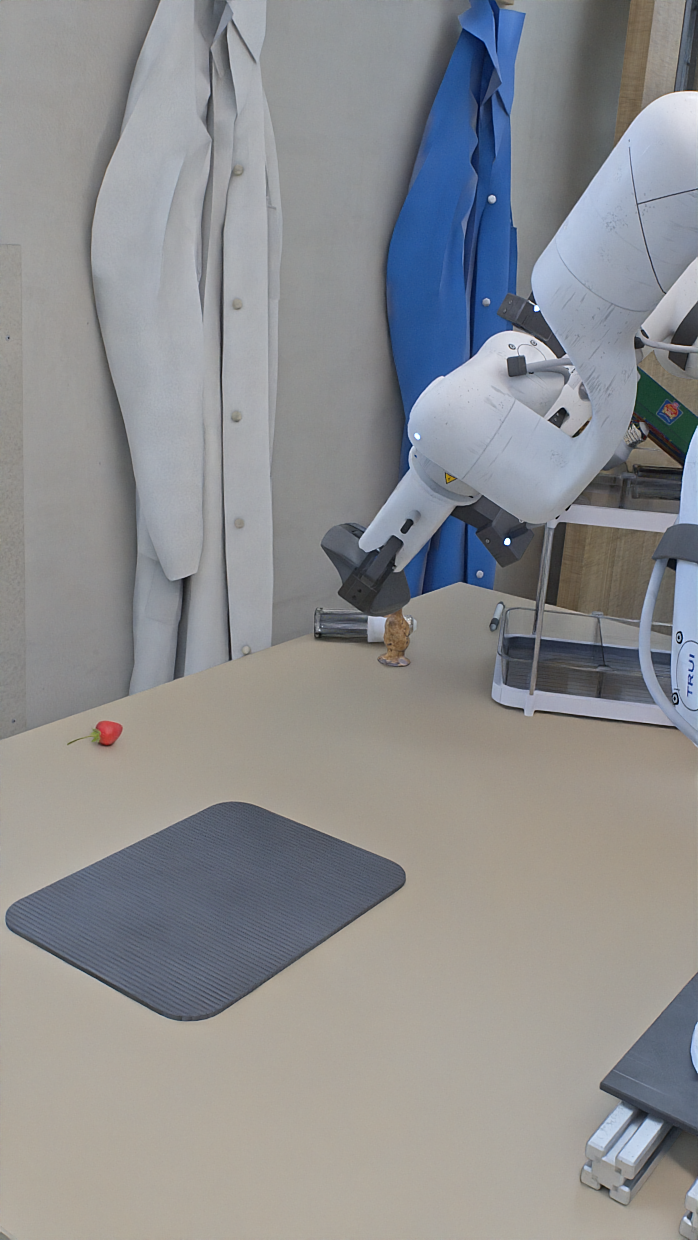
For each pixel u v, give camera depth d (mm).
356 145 1749
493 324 1954
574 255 797
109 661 1608
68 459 1471
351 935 937
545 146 2150
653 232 760
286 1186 687
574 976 904
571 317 816
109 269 1409
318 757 1246
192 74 1387
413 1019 842
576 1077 794
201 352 1459
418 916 969
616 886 1036
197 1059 786
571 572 2312
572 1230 669
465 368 938
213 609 1590
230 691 1402
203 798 1140
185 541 1508
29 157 1326
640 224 759
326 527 1912
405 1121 744
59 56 1324
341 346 1833
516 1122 750
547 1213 680
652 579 677
